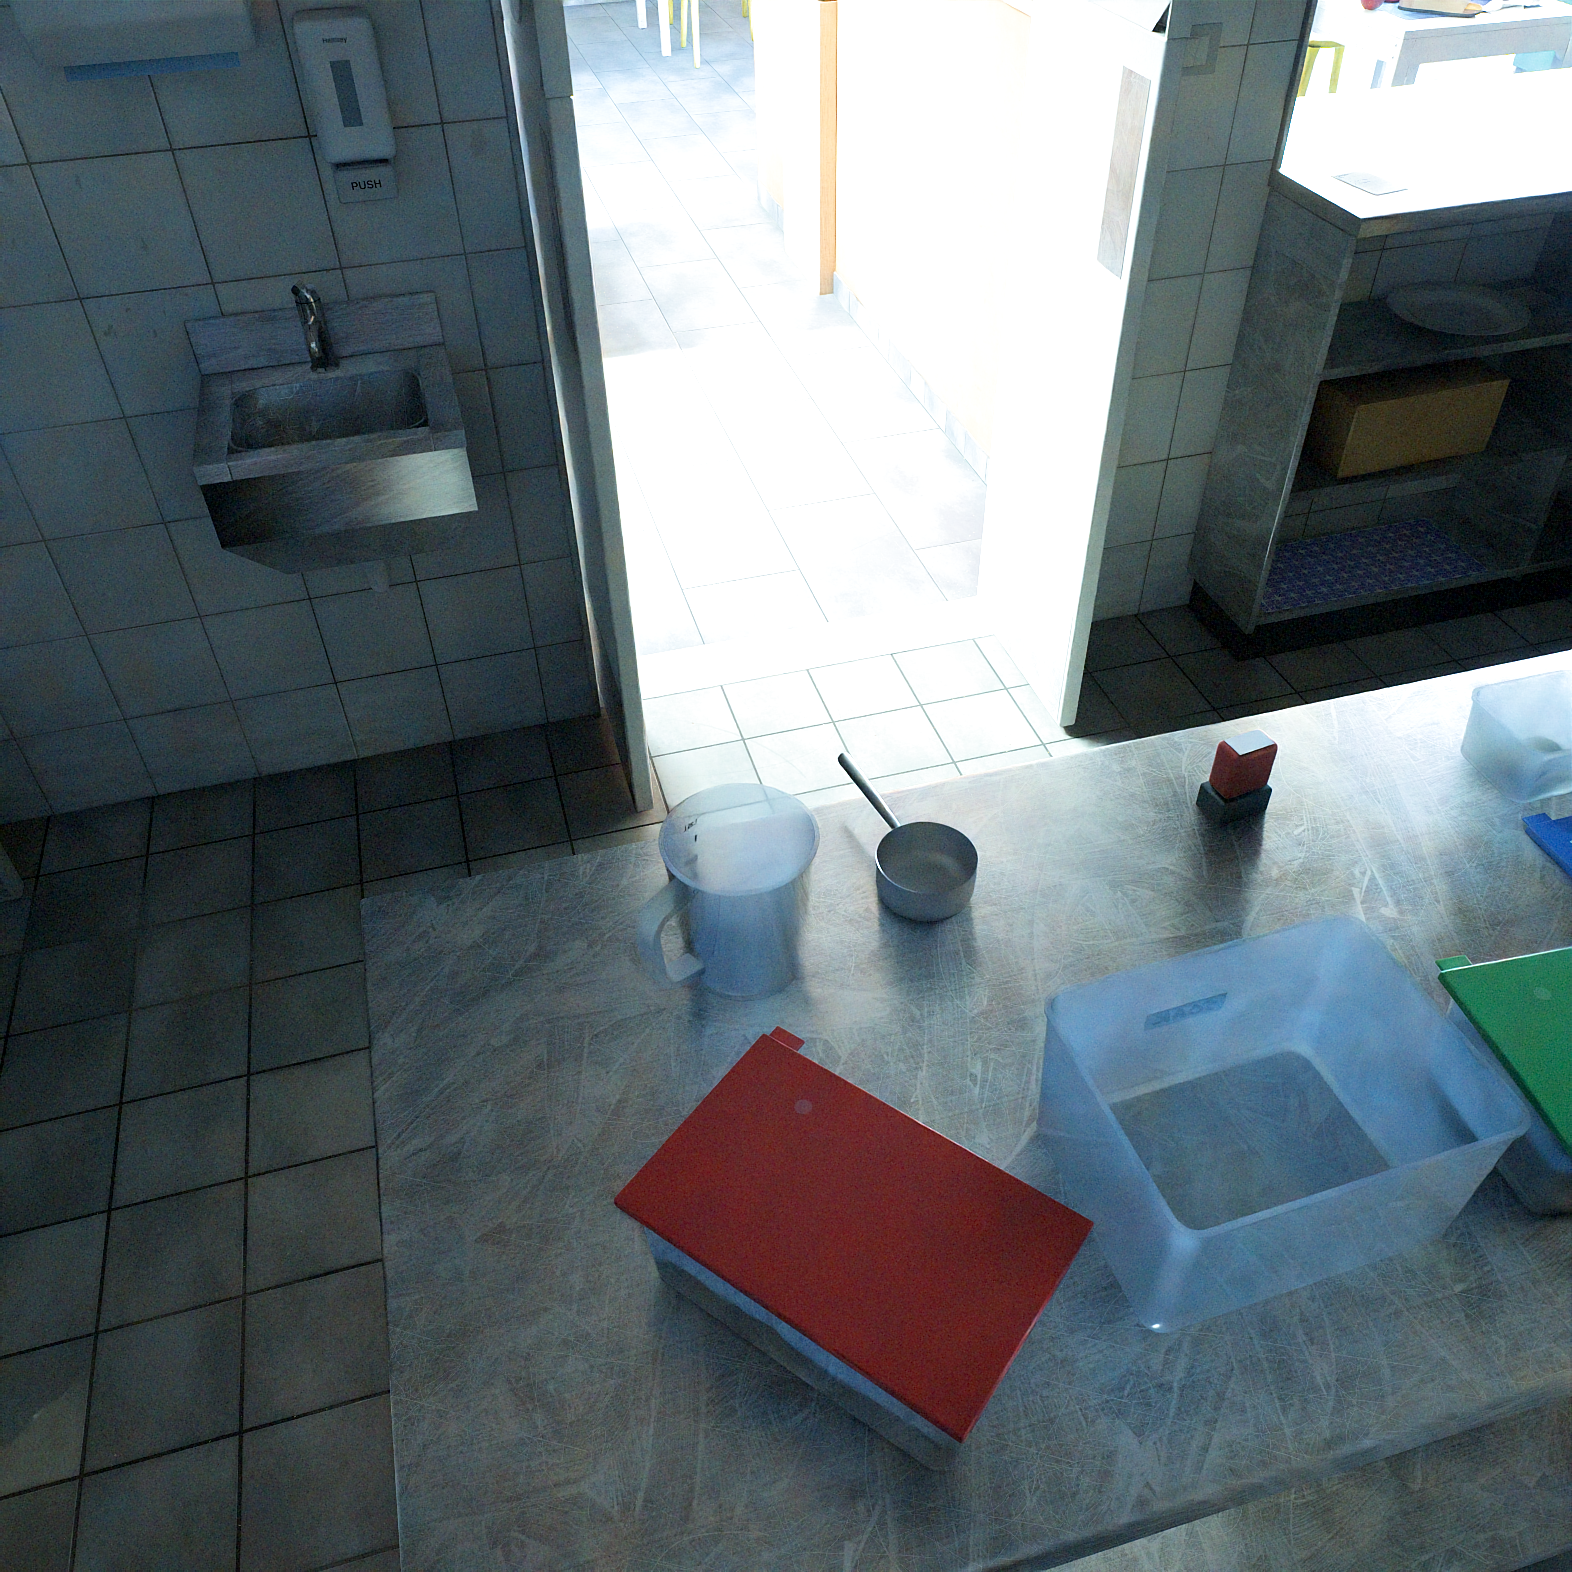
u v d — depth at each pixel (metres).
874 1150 0.911
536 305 2.273
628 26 7.522
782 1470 0.859
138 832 2.636
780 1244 0.861
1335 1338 0.918
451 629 2.653
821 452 3.752
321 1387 1.809
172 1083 2.186
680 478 3.656
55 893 2.515
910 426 3.859
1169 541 3.018
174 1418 1.781
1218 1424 0.876
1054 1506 0.840
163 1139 2.106
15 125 1.915
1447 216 2.330
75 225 2.017
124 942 2.419
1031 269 2.508
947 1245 0.858
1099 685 2.934
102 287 2.082
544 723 2.867
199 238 2.075
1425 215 2.317
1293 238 2.476
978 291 3.418
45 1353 1.851
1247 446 2.750
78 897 2.506
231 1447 1.752
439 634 2.653
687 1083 1.084
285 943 2.410
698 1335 0.927
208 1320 1.882
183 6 1.770
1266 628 2.943
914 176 3.687
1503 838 1.278
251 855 2.582
